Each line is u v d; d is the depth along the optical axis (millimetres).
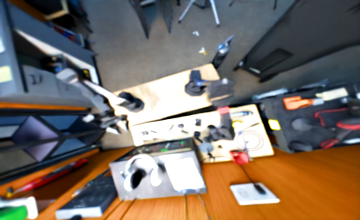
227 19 1429
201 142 632
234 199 372
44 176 782
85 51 1488
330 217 270
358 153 489
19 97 826
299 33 663
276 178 432
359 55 1225
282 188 380
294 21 622
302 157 538
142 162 431
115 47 1638
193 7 1494
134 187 361
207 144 634
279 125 525
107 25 1667
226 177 494
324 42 639
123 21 1632
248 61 1121
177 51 1508
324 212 283
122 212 406
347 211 276
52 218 442
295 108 540
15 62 771
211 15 1459
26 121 996
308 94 534
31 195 666
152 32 1565
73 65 1418
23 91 761
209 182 482
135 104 646
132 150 612
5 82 739
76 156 1257
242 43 1396
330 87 522
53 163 1063
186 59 1489
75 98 1127
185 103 683
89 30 1650
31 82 830
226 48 1029
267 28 1361
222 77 1419
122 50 1622
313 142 526
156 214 371
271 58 986
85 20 1722
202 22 1472
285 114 545
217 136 418
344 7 485
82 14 1672
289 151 517
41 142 794
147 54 1567
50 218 444
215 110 1420
